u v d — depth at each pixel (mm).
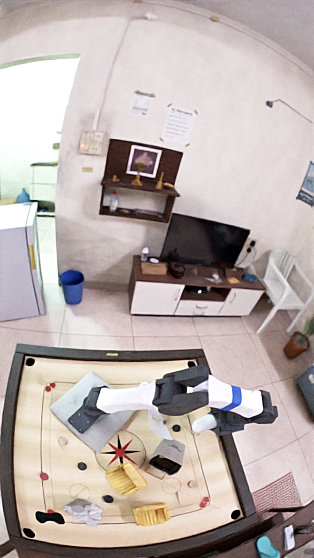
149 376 793
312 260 2047
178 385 432
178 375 440
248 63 868
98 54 729
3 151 2290
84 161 1276
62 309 1738
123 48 731
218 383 416
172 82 985
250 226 1917
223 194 1656
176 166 1429
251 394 438
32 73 1530
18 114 1964
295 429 1263
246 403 413
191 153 1385
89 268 1894
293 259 2187
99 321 1758
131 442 565
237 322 2191
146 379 779
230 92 1063
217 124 1245
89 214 1560
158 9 475
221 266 1904
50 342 1450
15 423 476
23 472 353
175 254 1725
